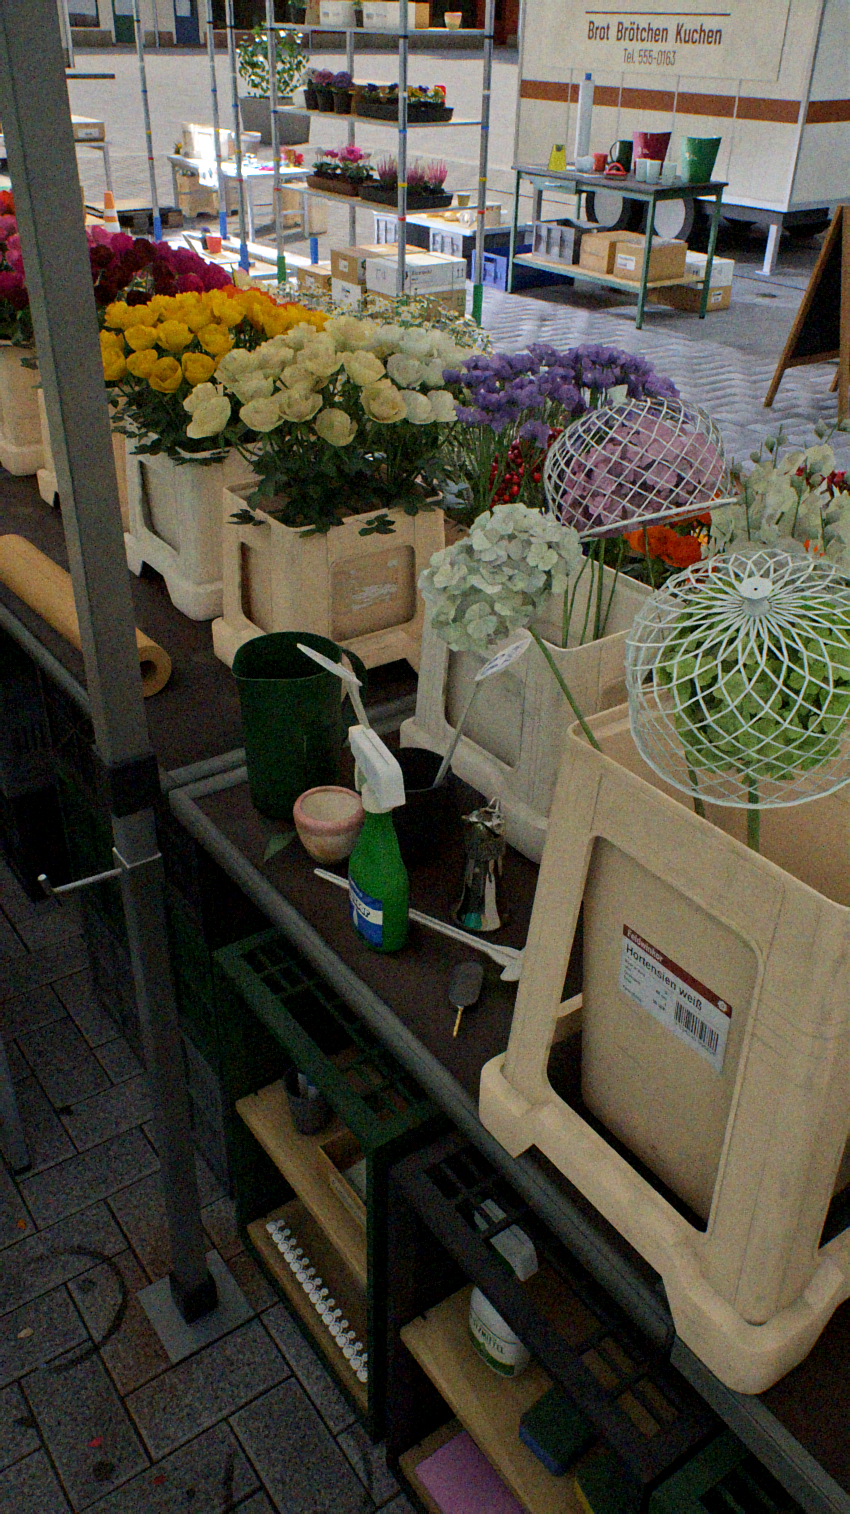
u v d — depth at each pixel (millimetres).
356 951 1238
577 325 7646
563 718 1293
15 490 2393
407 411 1515
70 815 2153
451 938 1258
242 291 1871
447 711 1560
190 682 1727
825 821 897
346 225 10978
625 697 1368
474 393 1262
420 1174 1316
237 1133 1797
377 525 1562
